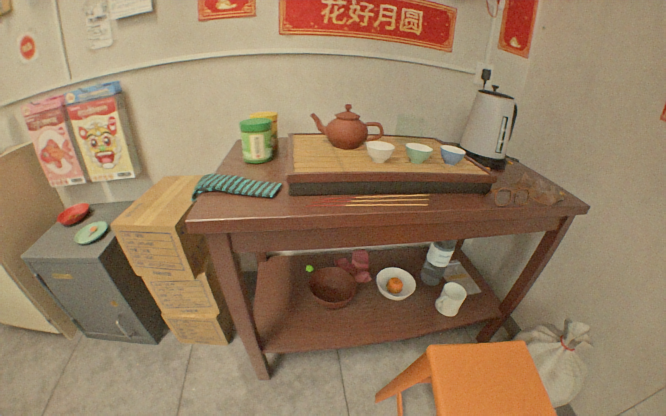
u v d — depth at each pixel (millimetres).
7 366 587
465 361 447
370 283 944
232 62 678
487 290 901
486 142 638
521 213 472
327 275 924
